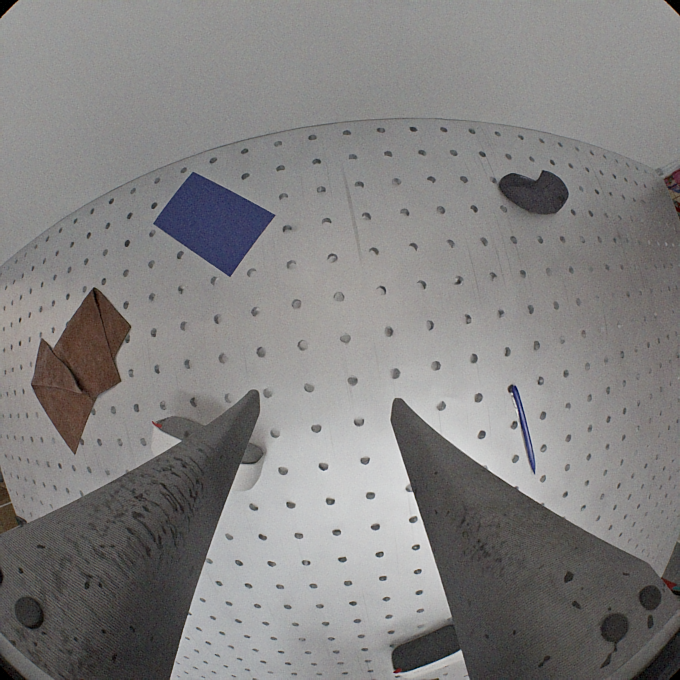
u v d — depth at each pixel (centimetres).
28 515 34.2
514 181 35.2
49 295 36.6
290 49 22.0
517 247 36.1
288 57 23.2
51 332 36.2
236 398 35.5
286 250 36.3
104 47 11.8
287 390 35.5
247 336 35.8
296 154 37.1
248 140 37.3
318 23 18.6
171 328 36.0
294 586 34.0
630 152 34.9
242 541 34.4
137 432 35.3
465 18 16.8
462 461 5.8
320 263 36.2
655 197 36.8
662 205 36.7
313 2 15.5
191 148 35.5
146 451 35.2
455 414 35.1
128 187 37.3
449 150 37.0
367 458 36.1
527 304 35.7
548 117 32.8
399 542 34.3
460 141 37.1
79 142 23.4
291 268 37.4
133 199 37.2
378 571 34.0
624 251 36.1
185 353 35.8
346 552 34.3
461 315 35.7
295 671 32.5
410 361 35.5
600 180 36.8
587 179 36.8
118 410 35.5
